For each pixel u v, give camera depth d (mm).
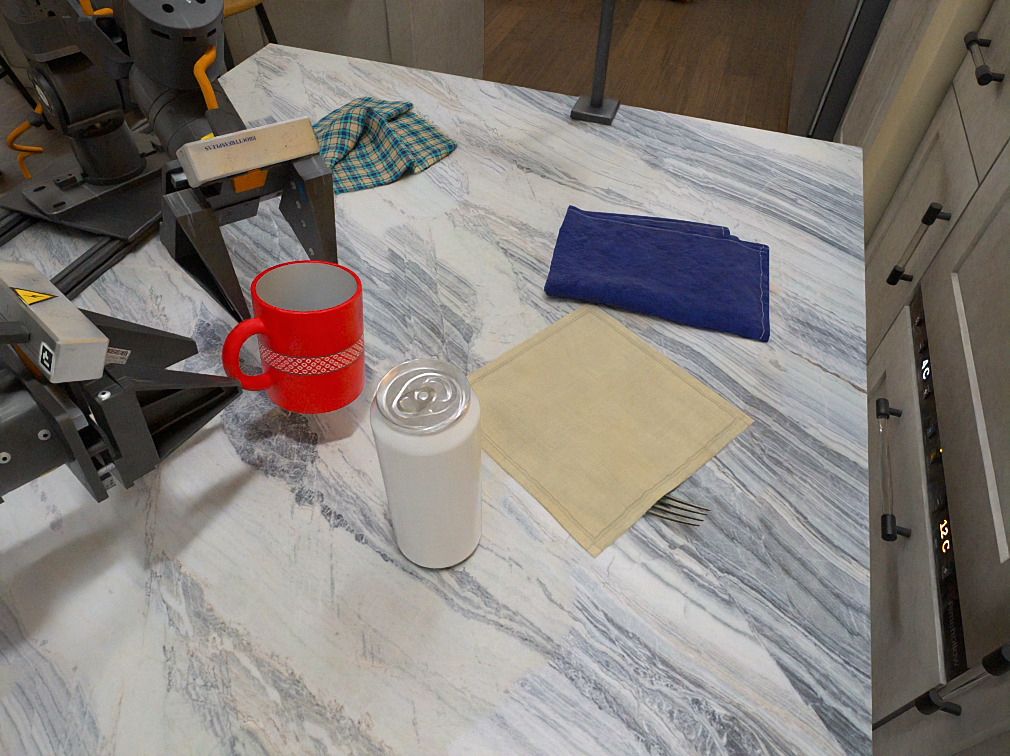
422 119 933
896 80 1641
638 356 631
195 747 404
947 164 1131
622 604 469
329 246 523
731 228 773
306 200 504
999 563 685
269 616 459
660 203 805
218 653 442
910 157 1342
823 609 469
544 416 576
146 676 431
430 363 398
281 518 510
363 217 776
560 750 407
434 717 418
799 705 426
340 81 1011
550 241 751
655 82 2737
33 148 777
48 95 650
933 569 824
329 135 859
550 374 613
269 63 1050
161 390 399
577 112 934
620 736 413
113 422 358
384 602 468
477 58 2500
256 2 1549
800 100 2218
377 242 744
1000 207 908
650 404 591
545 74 2769
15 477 351
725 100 2640
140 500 519
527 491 530
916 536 884
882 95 1714
